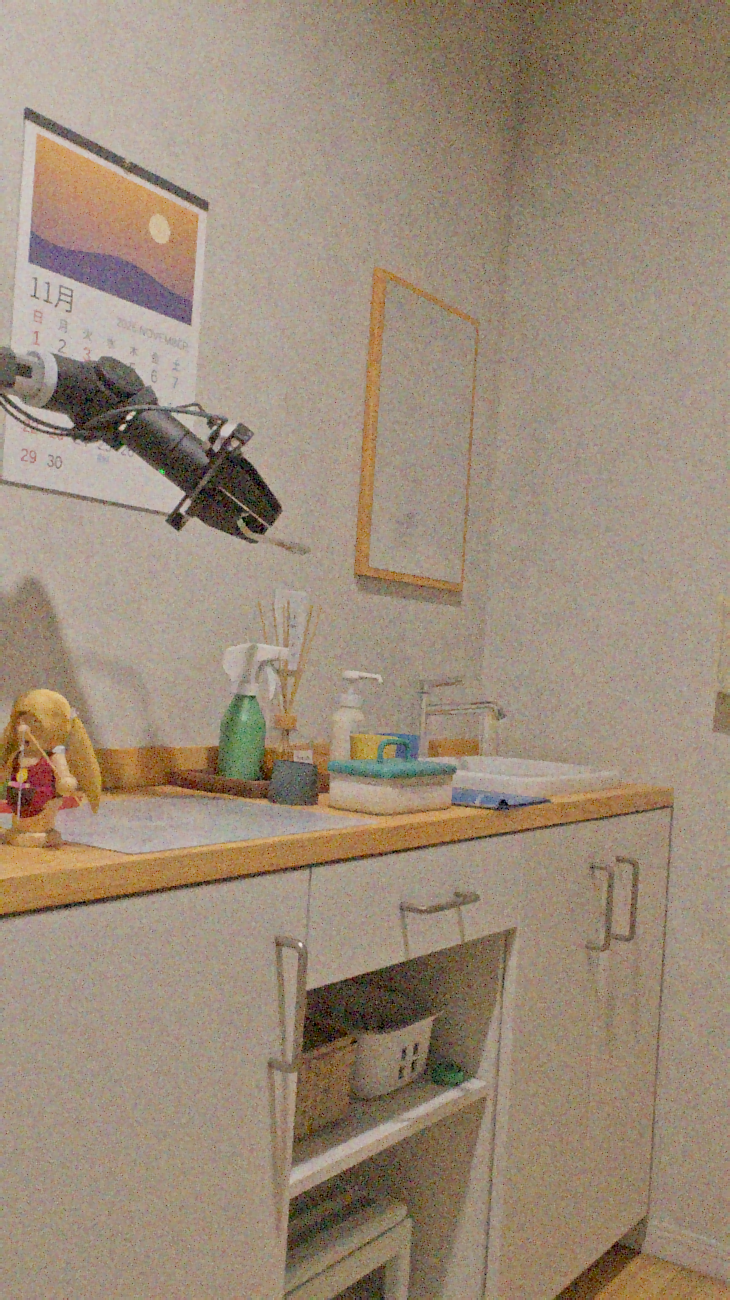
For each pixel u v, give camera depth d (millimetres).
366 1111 1442
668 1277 1942
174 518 1321
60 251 1392
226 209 1627
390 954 1321
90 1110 966
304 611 1796
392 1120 1419
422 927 1374
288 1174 1186
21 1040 906
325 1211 1521
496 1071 1581
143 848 1036
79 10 1405
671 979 2022
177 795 1454
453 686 2177
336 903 1233
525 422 2234
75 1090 952
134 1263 1015
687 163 2073
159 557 1552
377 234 1919
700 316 2047
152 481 1529
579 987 1738
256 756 1522
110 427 1246
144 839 1086
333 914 1230
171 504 1559
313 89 1769
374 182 1906
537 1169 1650
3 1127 896
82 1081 958
